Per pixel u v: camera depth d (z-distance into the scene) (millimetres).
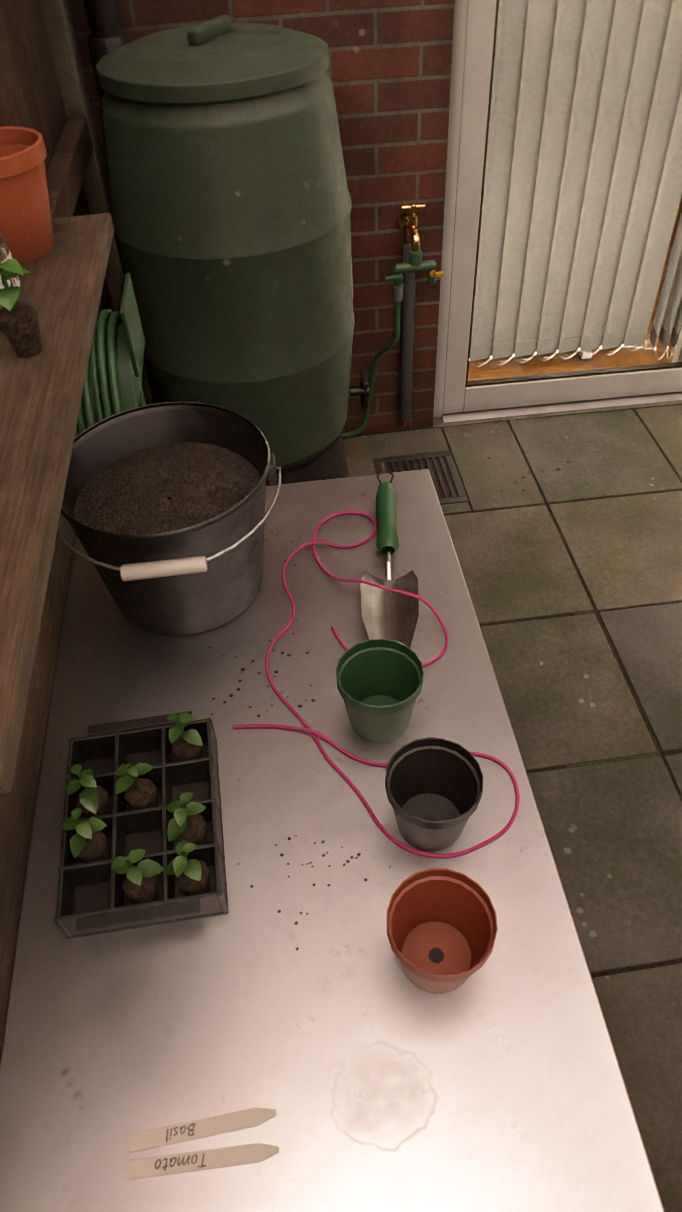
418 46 1895
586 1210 573
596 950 1529
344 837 786
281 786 827
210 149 1500
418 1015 672
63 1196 590
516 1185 586
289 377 1863
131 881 719
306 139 1563
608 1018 1445
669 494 2440
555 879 748
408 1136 611
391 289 2343
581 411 2757
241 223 1592
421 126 2028
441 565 1040
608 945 1535
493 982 687
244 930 727
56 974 704
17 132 765
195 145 1496
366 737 853
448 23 1866
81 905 744
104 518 911
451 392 2694
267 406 1907
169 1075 646
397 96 1970
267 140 1515
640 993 1471
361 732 850
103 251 799
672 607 2125
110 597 1022
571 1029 659
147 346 1904
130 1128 621
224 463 979
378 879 755
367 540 1073
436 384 2659
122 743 840
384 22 1850
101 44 1741
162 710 898
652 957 1515
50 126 1660
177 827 736
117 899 720
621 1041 1417
